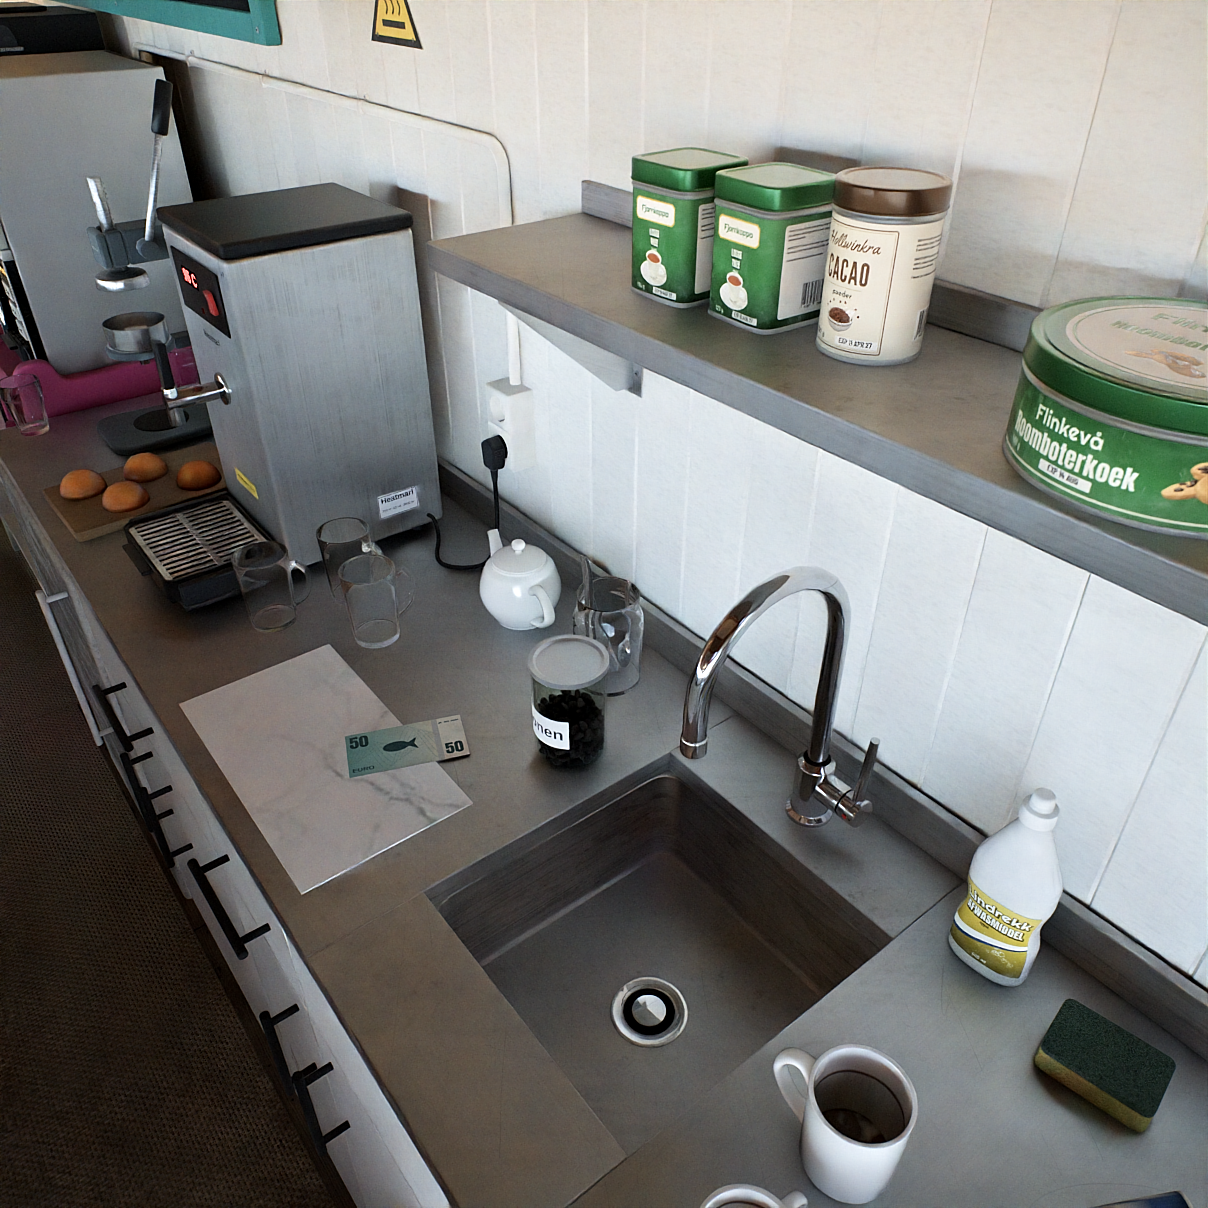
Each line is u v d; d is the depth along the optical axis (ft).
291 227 4.239
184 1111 5.685
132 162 6.377
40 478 5.847
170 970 6.449
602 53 3.452
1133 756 2.763
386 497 5.074
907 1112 2.480
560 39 3.599
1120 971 2.995
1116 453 1.785
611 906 3.986
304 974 3.371
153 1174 5.399
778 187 2.460
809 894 3.500
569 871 3.869
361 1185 4.388
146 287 6.767
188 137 7.170
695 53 3.117
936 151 2.588
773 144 3.001
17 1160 5.460
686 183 2.659
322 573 4.997
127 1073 5.873
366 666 4.374
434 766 3.847
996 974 3.039
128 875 7.090
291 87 5.400
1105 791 2.878
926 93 2.553
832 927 3.459
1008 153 2.439
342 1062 3.399
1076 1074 2.749
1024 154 2.408
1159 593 1.774
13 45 7.076
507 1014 2.982
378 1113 3.140
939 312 2.706
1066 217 2.392
